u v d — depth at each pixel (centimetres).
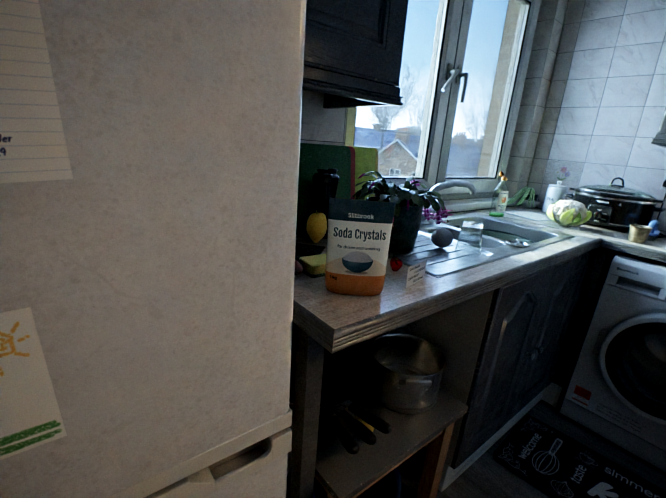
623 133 182.5
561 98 203.1
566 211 159.9
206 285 39.3
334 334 58.5
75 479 36.2
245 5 33.4
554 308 137.5
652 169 175.1
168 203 34.3
